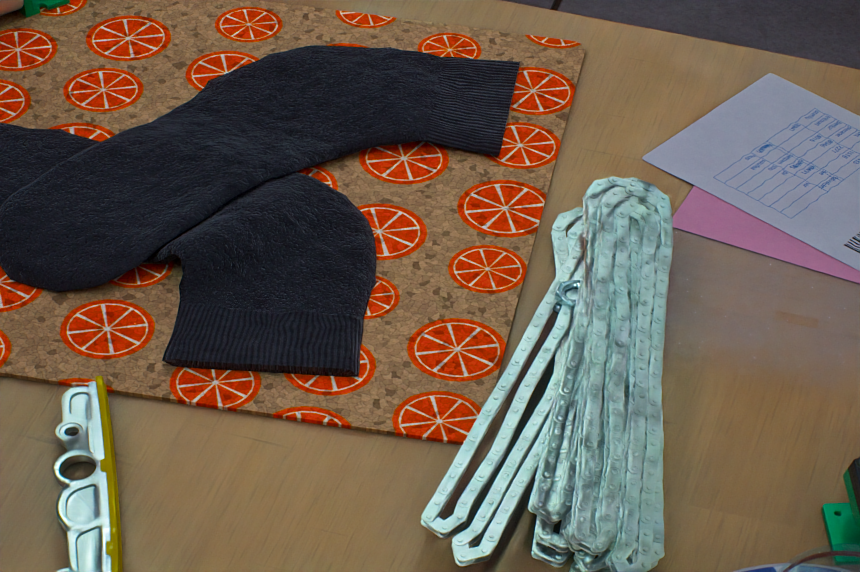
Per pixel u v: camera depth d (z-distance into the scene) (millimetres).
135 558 741
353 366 802
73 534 737
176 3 970
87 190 853
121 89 923
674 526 763
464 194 883
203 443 781
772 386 815
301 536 752
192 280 815
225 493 764
